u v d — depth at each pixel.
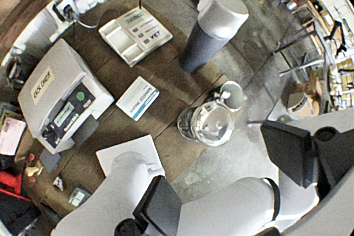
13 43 0.134
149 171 0.313
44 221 0.272
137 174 0.245
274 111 1.024
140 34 0.332
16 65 0.158
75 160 0.328
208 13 0.155
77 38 0.331
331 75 0.453
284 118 1.052
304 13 1.510
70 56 0.203
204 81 0.392
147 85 0.327
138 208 0.051
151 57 0.370
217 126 0.216
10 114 0.183
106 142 0.347
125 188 0.170
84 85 0.226
